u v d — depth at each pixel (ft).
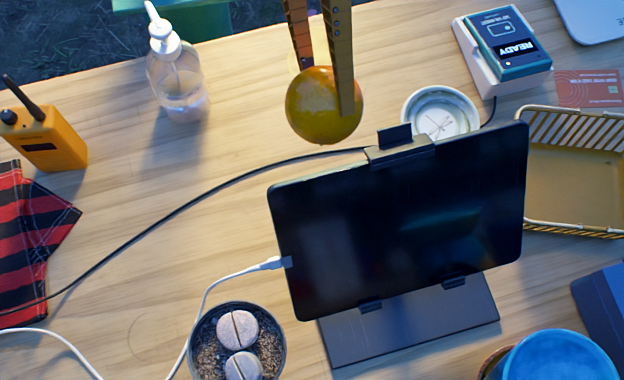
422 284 2.123
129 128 2.512
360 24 2.670
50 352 2.248
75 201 2.417
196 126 2.518
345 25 1.349
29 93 2.551
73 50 5.935
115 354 2.249
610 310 2.093
